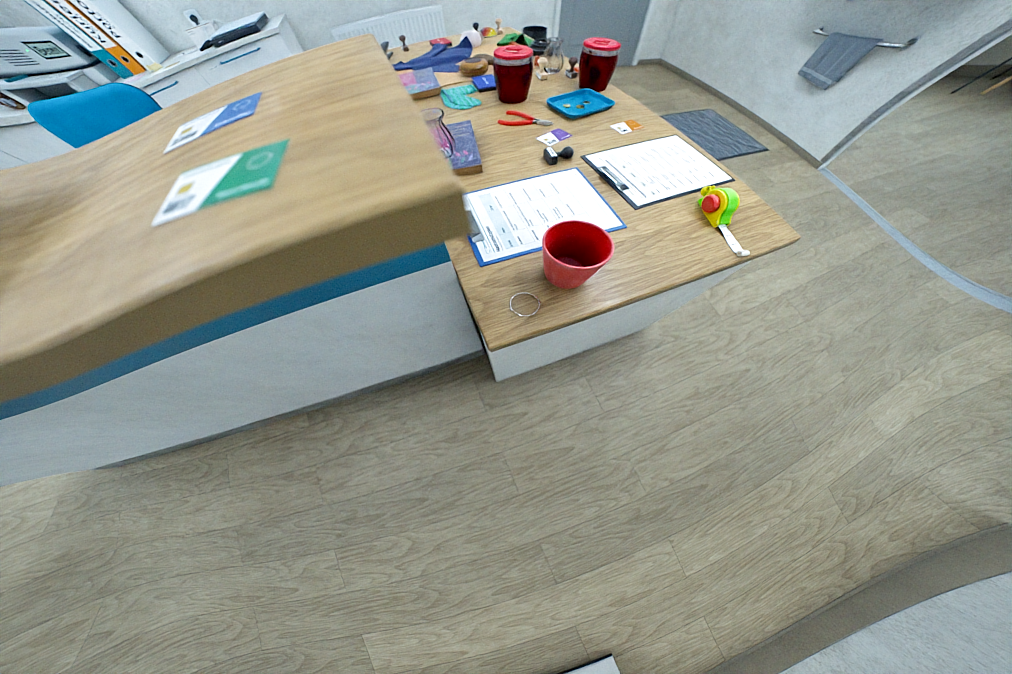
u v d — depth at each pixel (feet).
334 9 4.528
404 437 3.445
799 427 3.059
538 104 2.416
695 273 1.516
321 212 0.377
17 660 2.467
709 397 3.366
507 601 2.574
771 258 4.209
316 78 0.623
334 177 0.411
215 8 3.761
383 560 2.830
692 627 2.234
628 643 2.243
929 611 1.981
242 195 0.412
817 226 4.459
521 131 2.222
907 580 2.149
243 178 0.433
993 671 1.759
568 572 2.667
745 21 4.858
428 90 2.542
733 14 4.982
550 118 2.292
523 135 2.193
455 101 2.470
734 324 3.766
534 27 5.904
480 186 1.941
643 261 1.574
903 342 3.331
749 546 2.544
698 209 1.728
